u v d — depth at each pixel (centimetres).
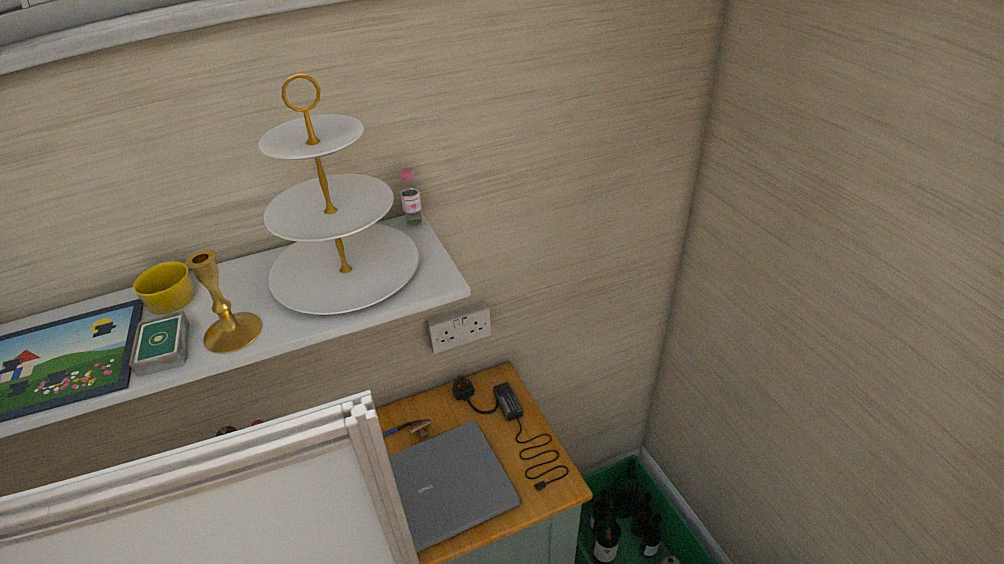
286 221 82.8
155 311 85.3
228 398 114.9
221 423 117.8
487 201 113.1
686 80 115.8
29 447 101.6
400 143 98.7
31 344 80.9
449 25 90.5
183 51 77.1
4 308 85.6
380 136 96.5
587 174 119.5
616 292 145.4
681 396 165.9
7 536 43.2
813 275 107.6
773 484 135.0
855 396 104.5
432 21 89.1
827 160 97.3
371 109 93.3
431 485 113.0
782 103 103.3
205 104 82.4
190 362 77.1
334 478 58.5
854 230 95.8
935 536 91.8
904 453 95.9
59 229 83.0
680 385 164.9
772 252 116.6
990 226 72.4
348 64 87.7
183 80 79.3
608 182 123.1
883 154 86.3
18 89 70.4
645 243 139.2
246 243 97.6
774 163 109.5
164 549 55.3
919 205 82.6
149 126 80.8
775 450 131.4
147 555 54.9
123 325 83.7
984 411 79.0
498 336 136.9
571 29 99.3
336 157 95.5
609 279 141.4
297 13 80.6
